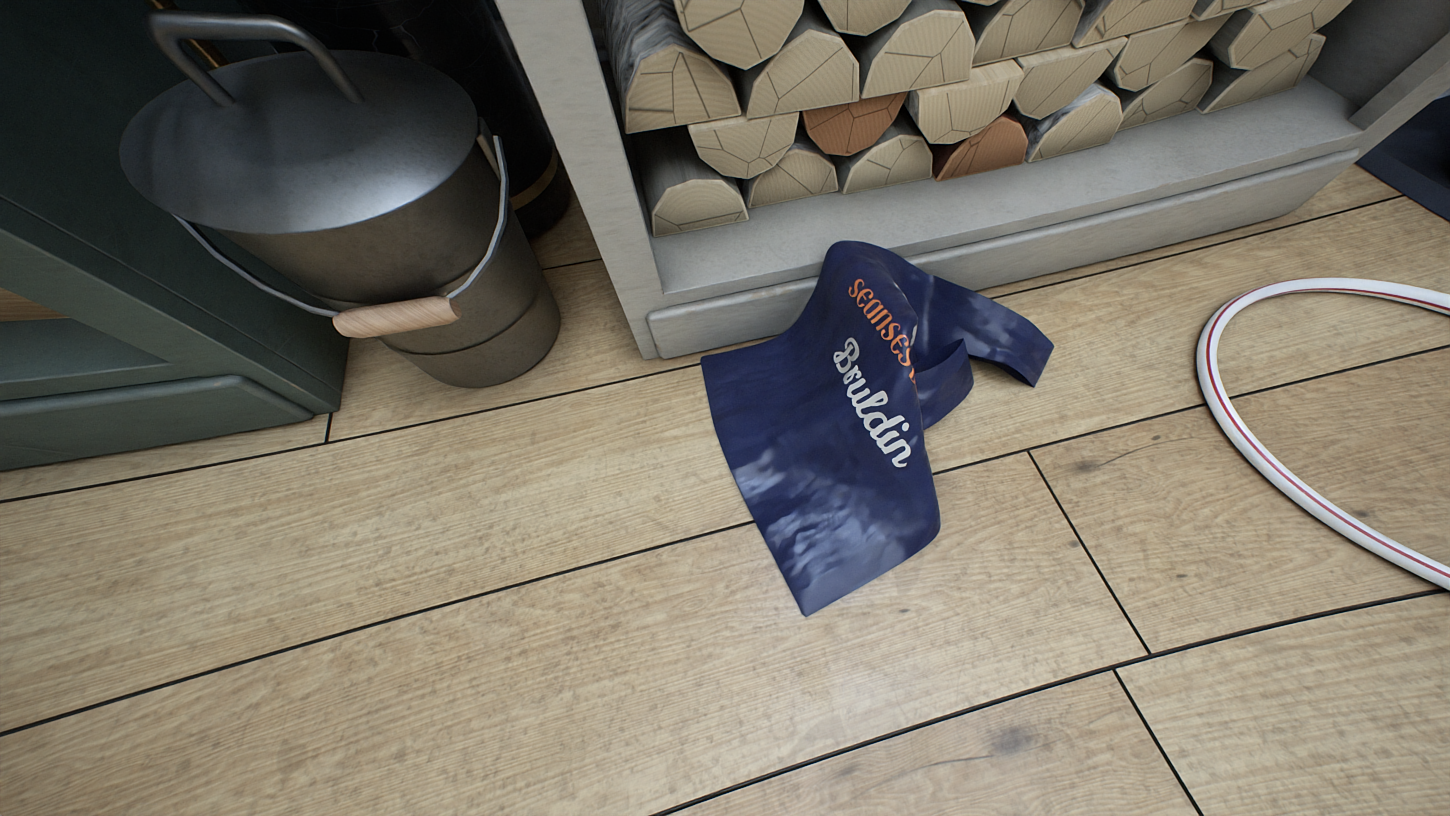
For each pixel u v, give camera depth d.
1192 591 0.403
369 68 0.356
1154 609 0.396
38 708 0.375
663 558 0.414
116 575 0.413
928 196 0.495
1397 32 0.513
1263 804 0.343
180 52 0.306
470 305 0.402
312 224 0.304
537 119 0.548
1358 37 0.533
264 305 0.436
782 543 0.414
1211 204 0.532
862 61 0.403
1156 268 0.566
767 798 0.338
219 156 0.309
